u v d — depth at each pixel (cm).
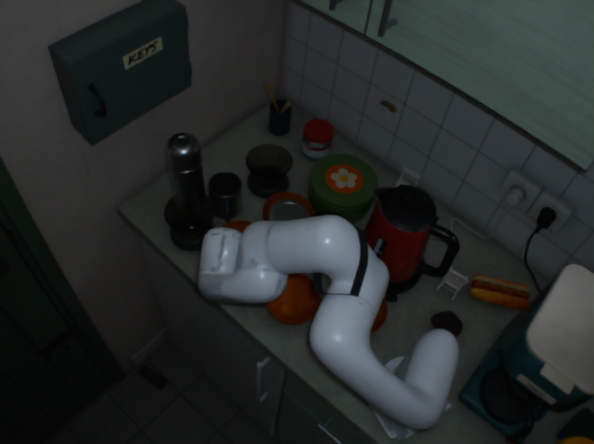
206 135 137.2
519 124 68.4
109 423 171.6
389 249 104.7
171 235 116.7
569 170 100.6
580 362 74.3
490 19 61.9
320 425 105.4
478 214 126.7
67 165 102.3
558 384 72.2
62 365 145.6
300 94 146.9
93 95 87.0
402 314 111.9
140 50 89.5
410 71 114.9
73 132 98.3
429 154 126.5
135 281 152.1
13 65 77.8
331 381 101.0
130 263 144.2
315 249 66.6
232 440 173.8
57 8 78.2
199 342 156.6
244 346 123.6
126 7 89.9
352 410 97.7
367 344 66.6
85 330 142.5
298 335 106.4
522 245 122.1
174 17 91.1
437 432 96.2
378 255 107.5
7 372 126.2
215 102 131.4
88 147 104.3
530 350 76.3
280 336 105.9
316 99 143.4
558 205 104.5
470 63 68.2
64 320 133.8
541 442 96.1
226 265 79.9
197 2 103.9
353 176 125.0
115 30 85.0
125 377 183.0
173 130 124.6
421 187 135.1
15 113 83.9
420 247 104.8
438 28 68.2
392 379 67.5
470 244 125.6
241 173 131.8
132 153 117.3
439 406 72.3
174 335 179.1
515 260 124.0
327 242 66.1
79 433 167.7
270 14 126.3
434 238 125.2
